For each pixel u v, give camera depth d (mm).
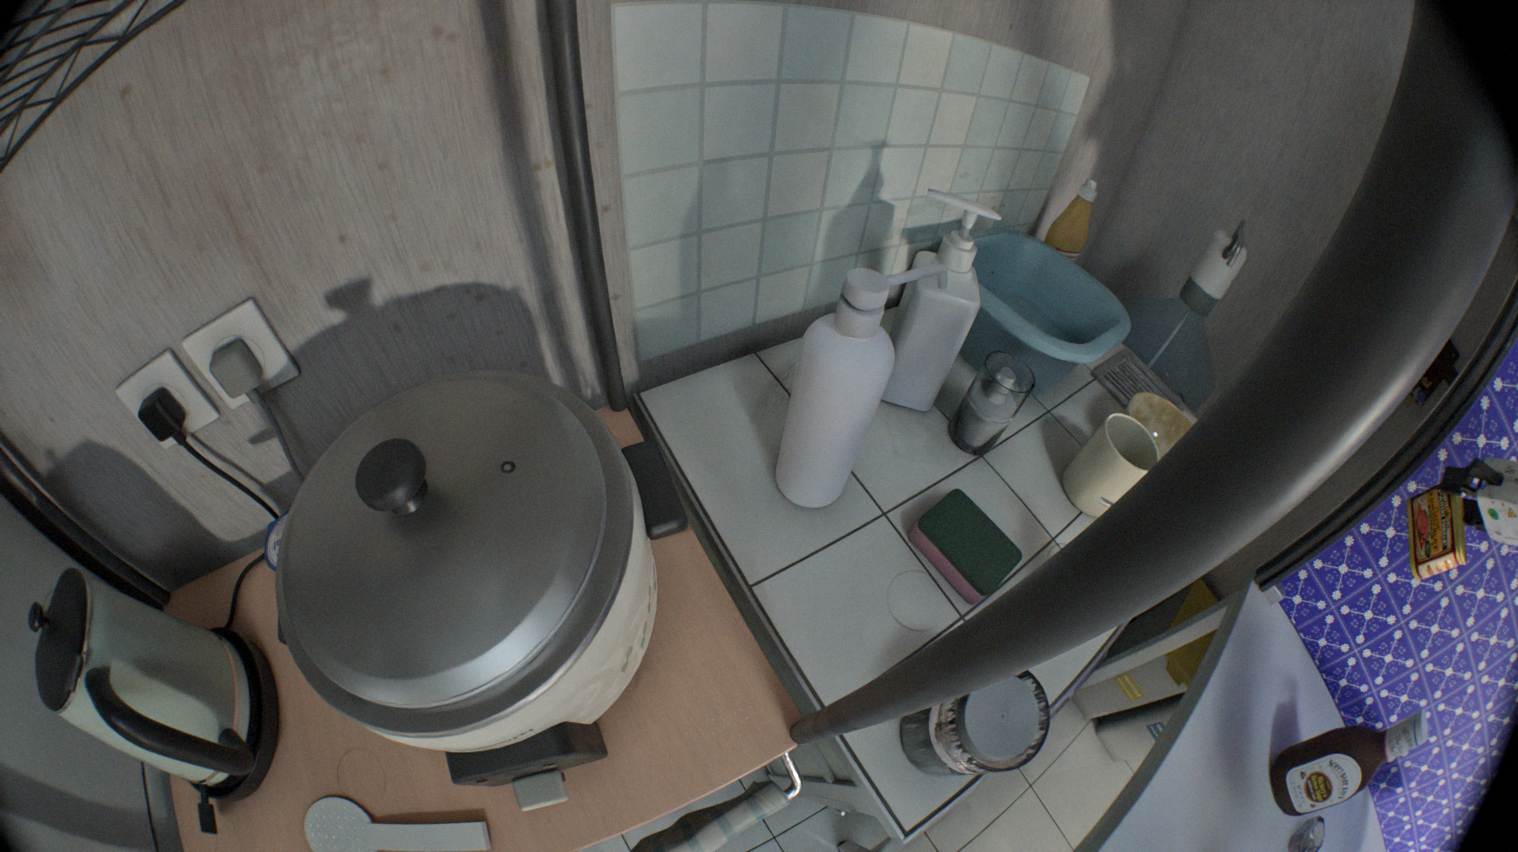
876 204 525
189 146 147
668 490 308
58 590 104
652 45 289
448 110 254
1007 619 88
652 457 324
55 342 120
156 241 166
